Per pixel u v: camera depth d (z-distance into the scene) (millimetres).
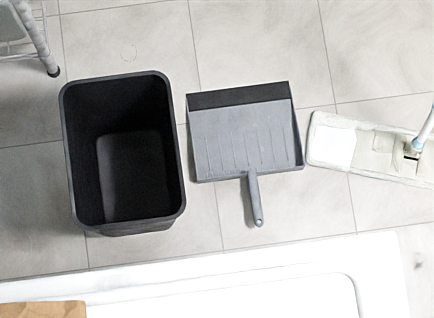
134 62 2394
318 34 2409
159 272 1326
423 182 2326
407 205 2334
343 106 2377
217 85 2384
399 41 2407
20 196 2333
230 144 2355
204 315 1241
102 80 1993
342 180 2344
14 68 2390
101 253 2310
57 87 2382
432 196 2338
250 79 2388
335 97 2381
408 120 2371
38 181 2340
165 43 2403
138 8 2418
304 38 2407
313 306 1243
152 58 2396
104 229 2031
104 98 2101
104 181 2337
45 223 2322
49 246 2313
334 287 1248
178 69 2391
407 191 2340
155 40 2404
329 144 2341
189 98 2376
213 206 2332
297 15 2417
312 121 2348
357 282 1241
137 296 1237
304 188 2340
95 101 2112
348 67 2394
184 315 1240
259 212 2269
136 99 2137
